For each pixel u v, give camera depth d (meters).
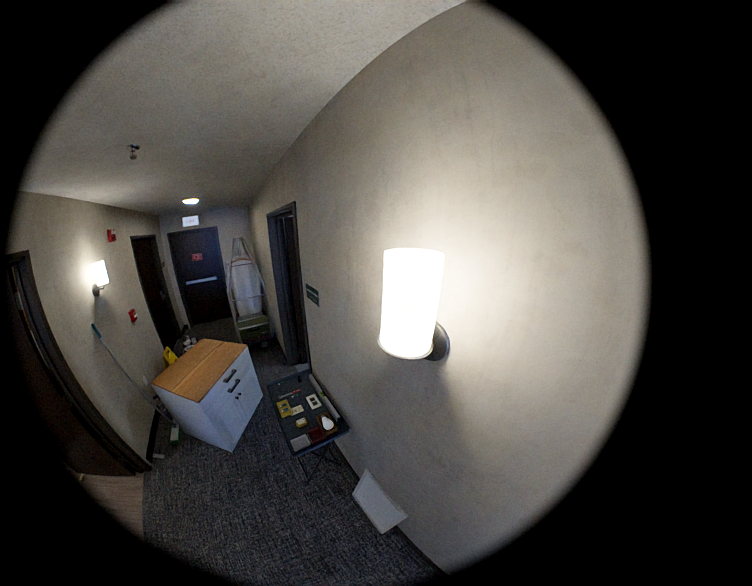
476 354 0.339
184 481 0.928
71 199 0.733
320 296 1.049
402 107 0.366
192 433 1.357
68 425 0.470
